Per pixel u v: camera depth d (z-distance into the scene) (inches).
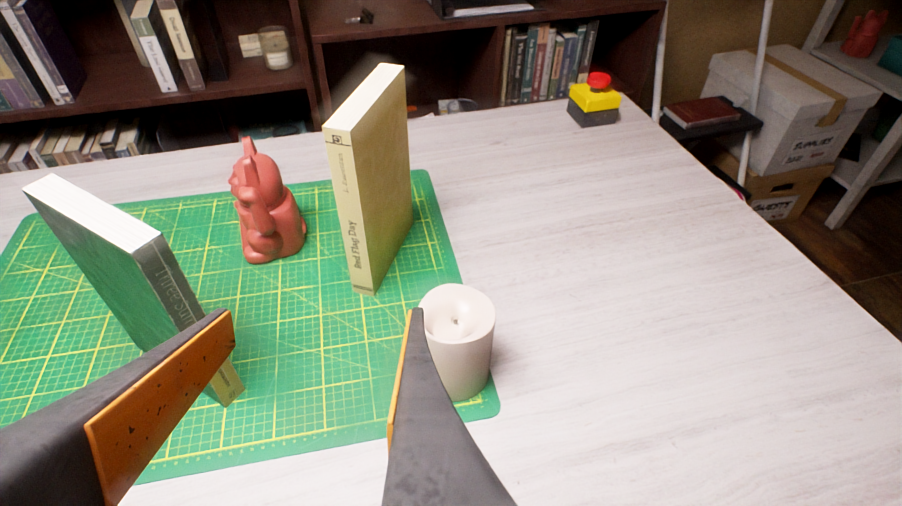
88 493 3.80
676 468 18.75
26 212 29.25
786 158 67.55
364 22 46.82
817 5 73.11
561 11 49.56
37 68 42.78
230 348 6.27
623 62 59.69
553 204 29.90
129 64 51.17
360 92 20.32
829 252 73.32
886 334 23.16
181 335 5.40
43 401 20.54
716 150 74.93
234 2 52.64
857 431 19.80
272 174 23.79
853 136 81.83
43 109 44.54
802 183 72.17
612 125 36.41
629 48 58.09
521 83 55.11
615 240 27.66
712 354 22.36
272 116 62.13
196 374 5.40
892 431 19.80
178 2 43.08
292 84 48.52
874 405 20.60
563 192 30.73
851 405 20.60
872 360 22.15
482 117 37.18
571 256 26.76
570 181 31.54
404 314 23.82
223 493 18.06
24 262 26.22
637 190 30.90
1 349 22.35
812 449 19.28
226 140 62.70
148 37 43.37
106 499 3.98
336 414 20.17
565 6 50.57
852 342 22.84
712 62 72.19
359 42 58.78
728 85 70.71
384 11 49.43
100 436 3.88
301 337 22.85
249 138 23.79
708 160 77.38
